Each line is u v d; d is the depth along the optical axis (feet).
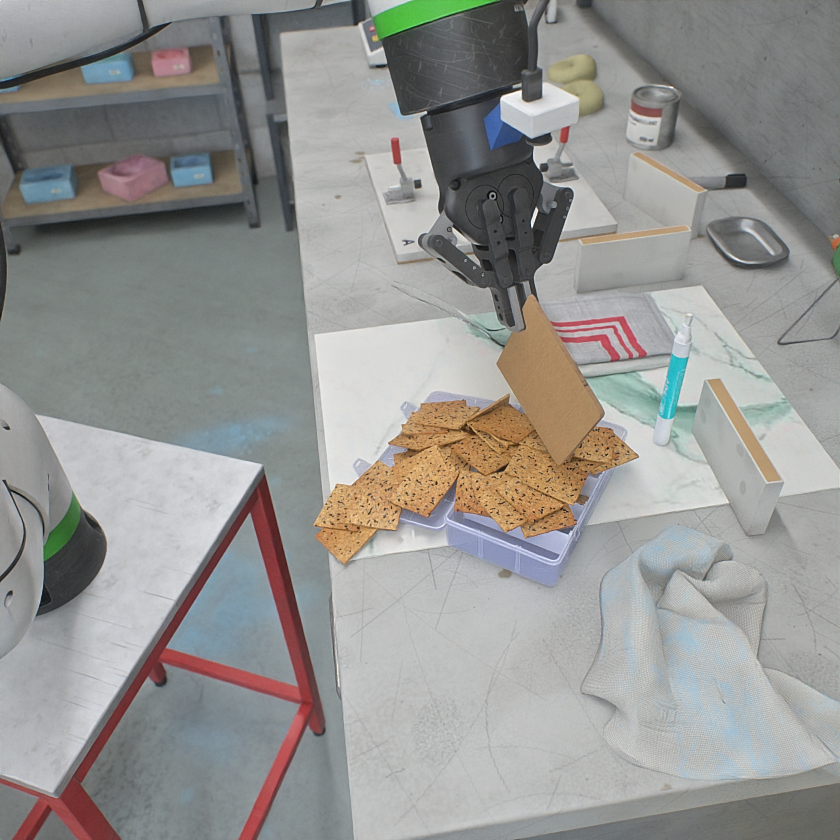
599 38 5.429
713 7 4.189
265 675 5.369
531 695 2.026
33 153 10.026
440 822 1.815
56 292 8.856
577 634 2.146
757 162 3.966
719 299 3.214
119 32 2.007
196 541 3.189
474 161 1.851
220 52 8.332
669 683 1.995
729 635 1.956
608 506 2.450
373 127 4.555
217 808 4.757
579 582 2.265
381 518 2.380
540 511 2.216
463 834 1.828
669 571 2.160
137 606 2.978
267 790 4.391
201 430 7.138
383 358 3.021
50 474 2.792
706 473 2.530
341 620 2.209
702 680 1.961
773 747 1.838
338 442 2.704
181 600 3.026
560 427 2.143
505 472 2.331
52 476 2.811
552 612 2.198
